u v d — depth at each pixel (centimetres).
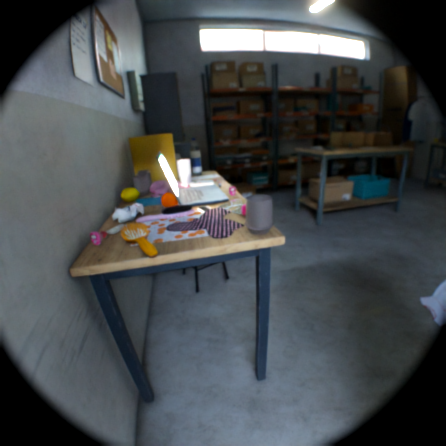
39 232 45.9
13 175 38.8
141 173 133.3
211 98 360.1
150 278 163.2
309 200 267.5
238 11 295.3
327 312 127.4
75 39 67.9
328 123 387.8
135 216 87.4
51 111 54.5
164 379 97.8
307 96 384.6
